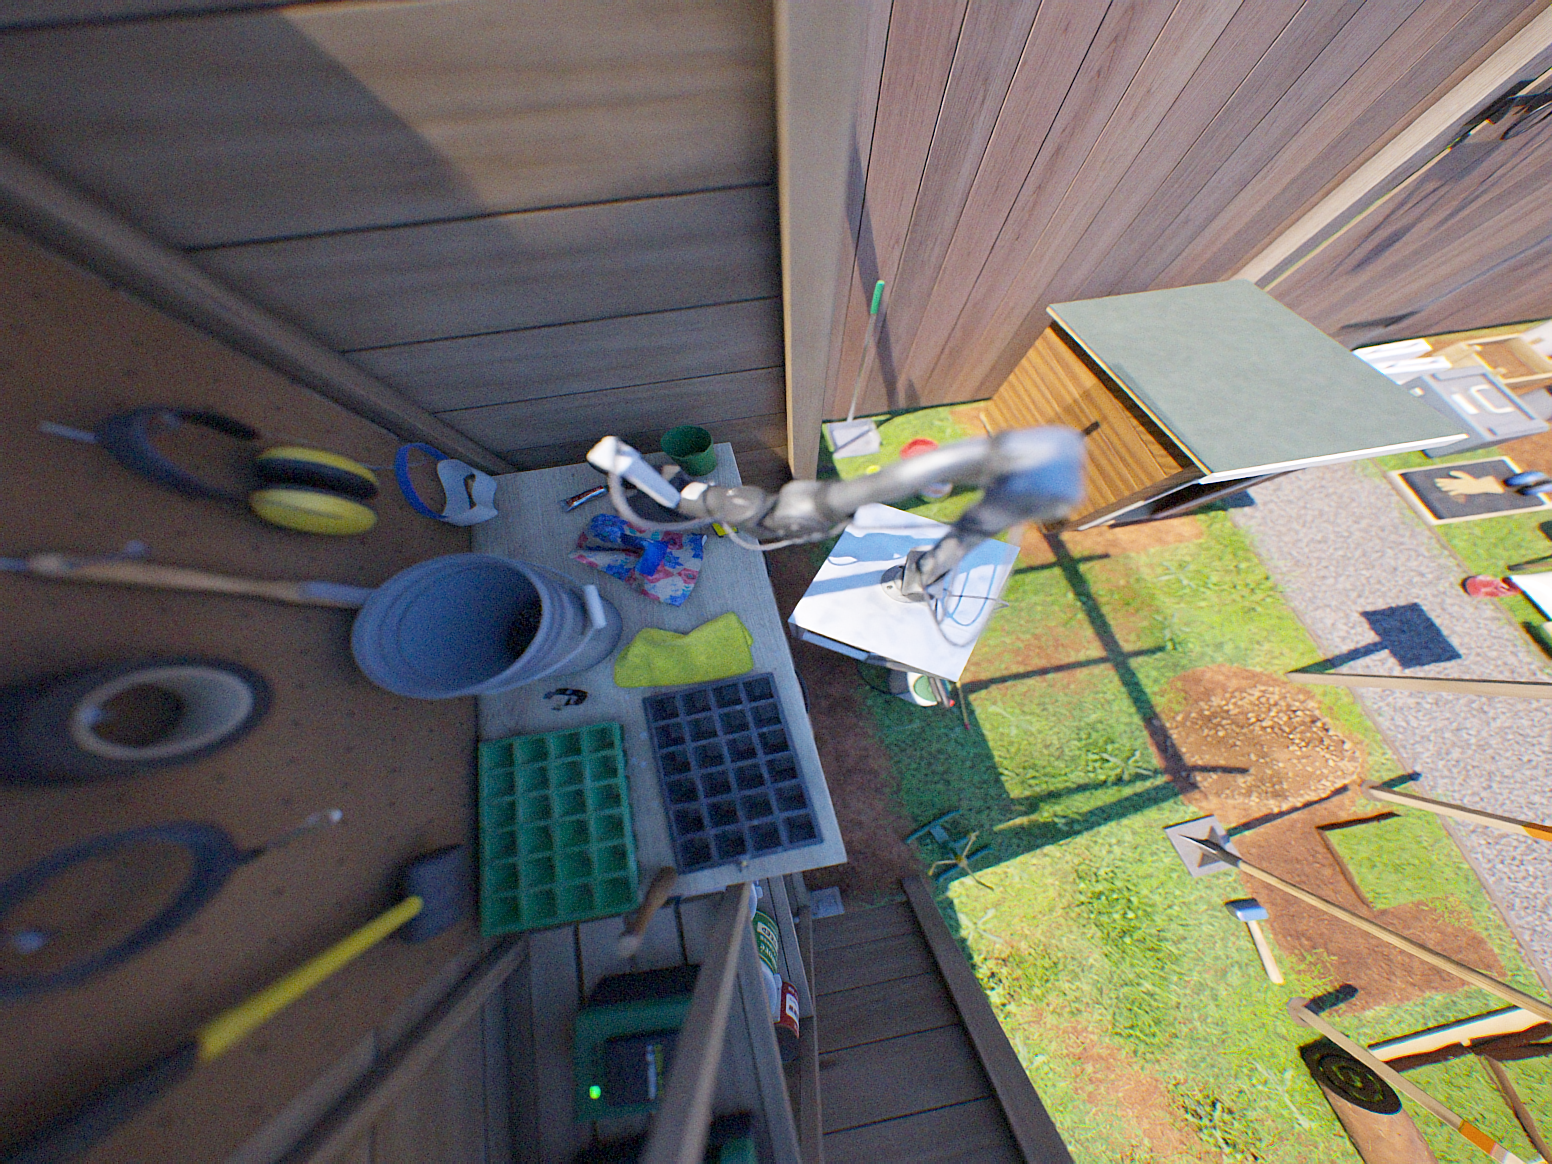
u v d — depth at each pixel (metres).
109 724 0.297
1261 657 1.515
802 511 0.402
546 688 0.657
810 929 1.097
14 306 0.308
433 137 0.348
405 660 0.485
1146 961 1.203
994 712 1.458
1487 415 1.661
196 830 0.292
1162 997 1.194
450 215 0.405
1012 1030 1.175
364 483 0.467
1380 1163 1.002
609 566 0.686
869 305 1.237
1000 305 1.326
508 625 0.674
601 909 0.521
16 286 0.311
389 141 0.346
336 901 0.395
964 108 0.801
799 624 0.708
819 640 1.407
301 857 0.379
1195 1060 1.152
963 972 0.908
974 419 1.872
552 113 0.346
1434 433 0.981
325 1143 0.338
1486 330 2.030
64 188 0.333
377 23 0.286
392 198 0.384
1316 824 1.340
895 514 0.776
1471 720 1.438
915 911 1.132
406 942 0.417
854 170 0.875
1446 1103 1.088
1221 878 1.292
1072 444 0.267
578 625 0.537
